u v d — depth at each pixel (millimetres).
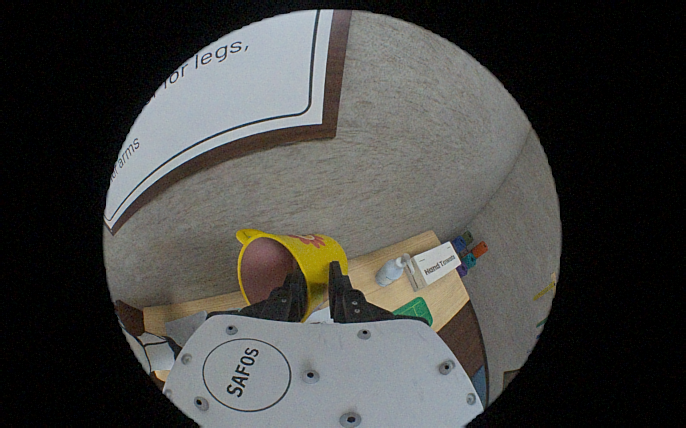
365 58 76
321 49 58
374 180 256
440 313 440
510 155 319
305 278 101
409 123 167
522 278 508
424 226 575
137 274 147
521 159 337
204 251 233
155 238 140
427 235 632
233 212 200
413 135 189
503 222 715
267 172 173
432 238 626
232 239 245
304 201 243
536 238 355
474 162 298
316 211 274
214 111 76
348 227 360
